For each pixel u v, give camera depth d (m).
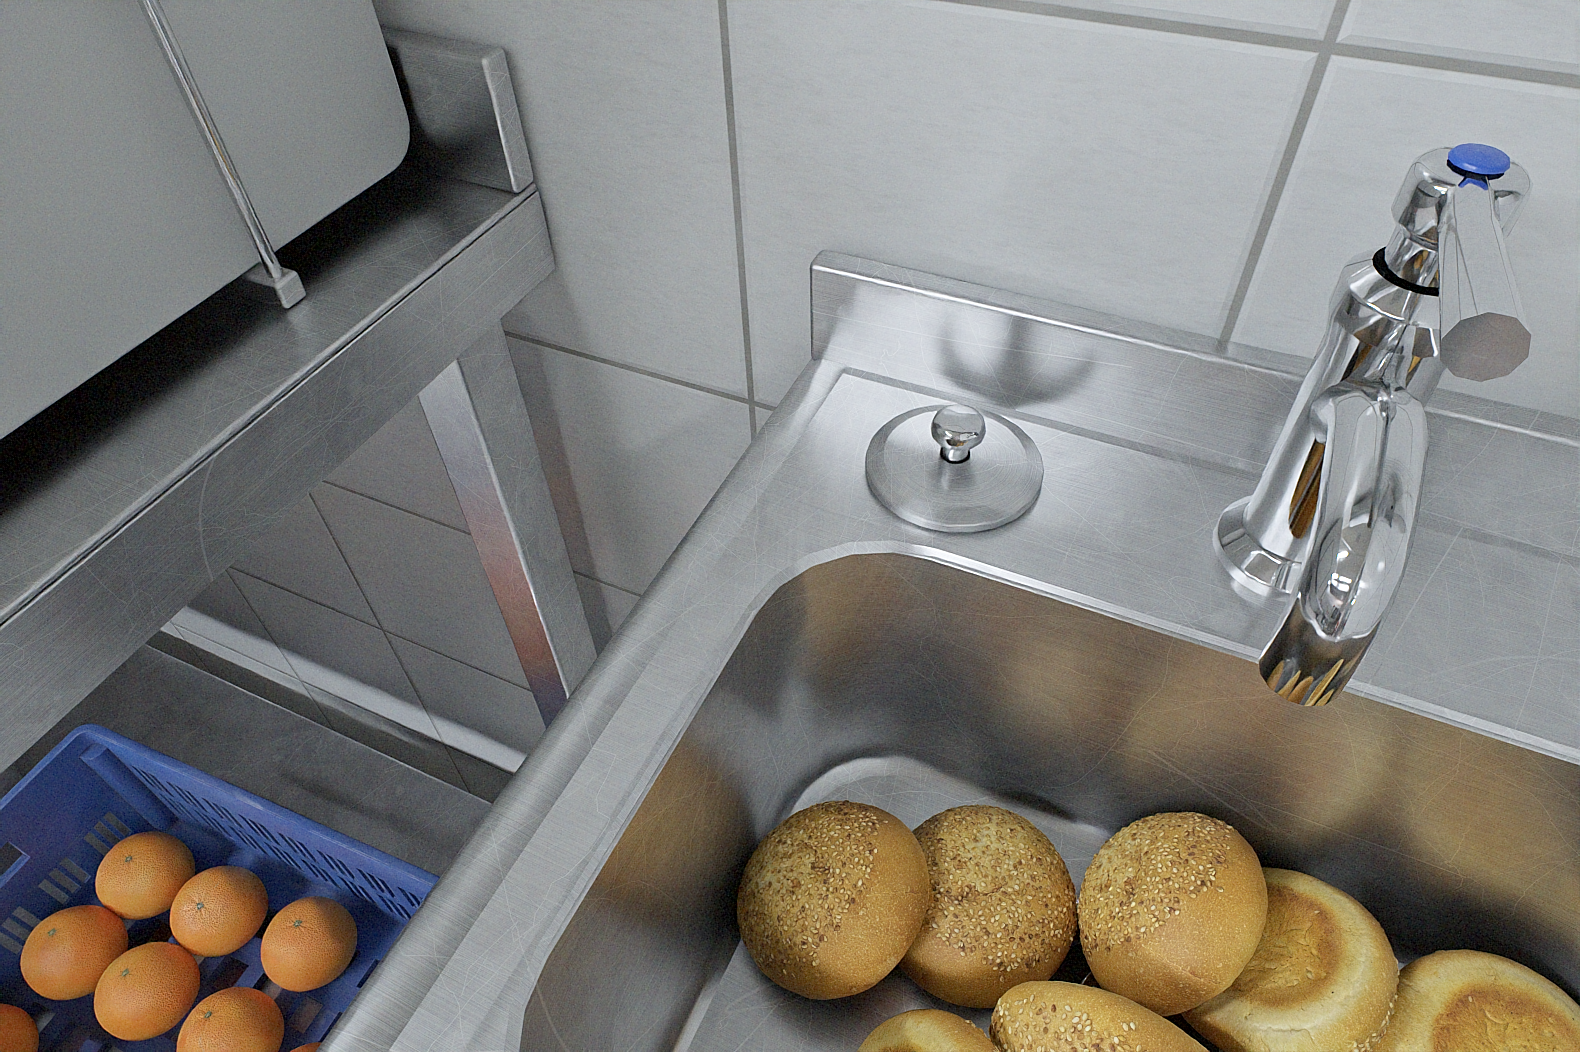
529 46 0.410
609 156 0.431
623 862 0.296
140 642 0.334
